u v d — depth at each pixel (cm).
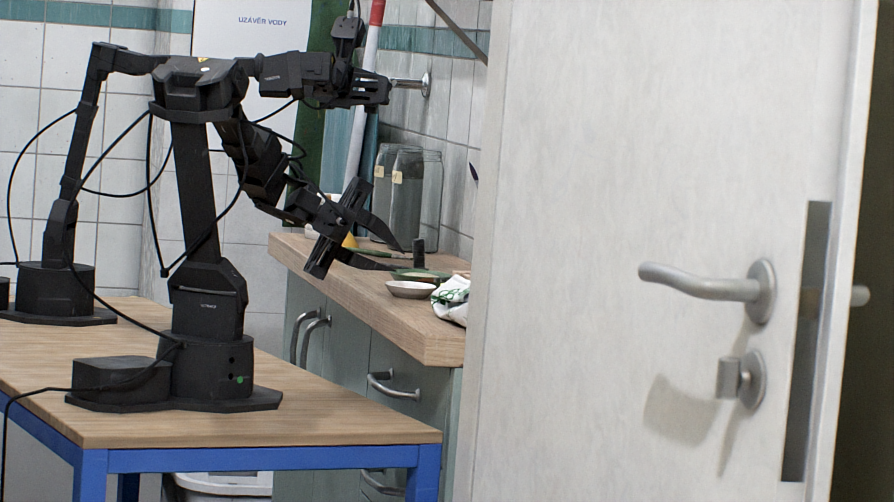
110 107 477.3
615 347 198.0
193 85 257.8
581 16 211.2
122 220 481.1
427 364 263.4
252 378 273.9
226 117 258.3
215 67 259.4
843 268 161.3
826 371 162.0
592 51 207.7
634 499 191.6
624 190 197.7
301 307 365.2
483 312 243.3
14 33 469.8
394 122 413.8
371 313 293.6
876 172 208.1
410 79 387.2
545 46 221.3
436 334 264.1
